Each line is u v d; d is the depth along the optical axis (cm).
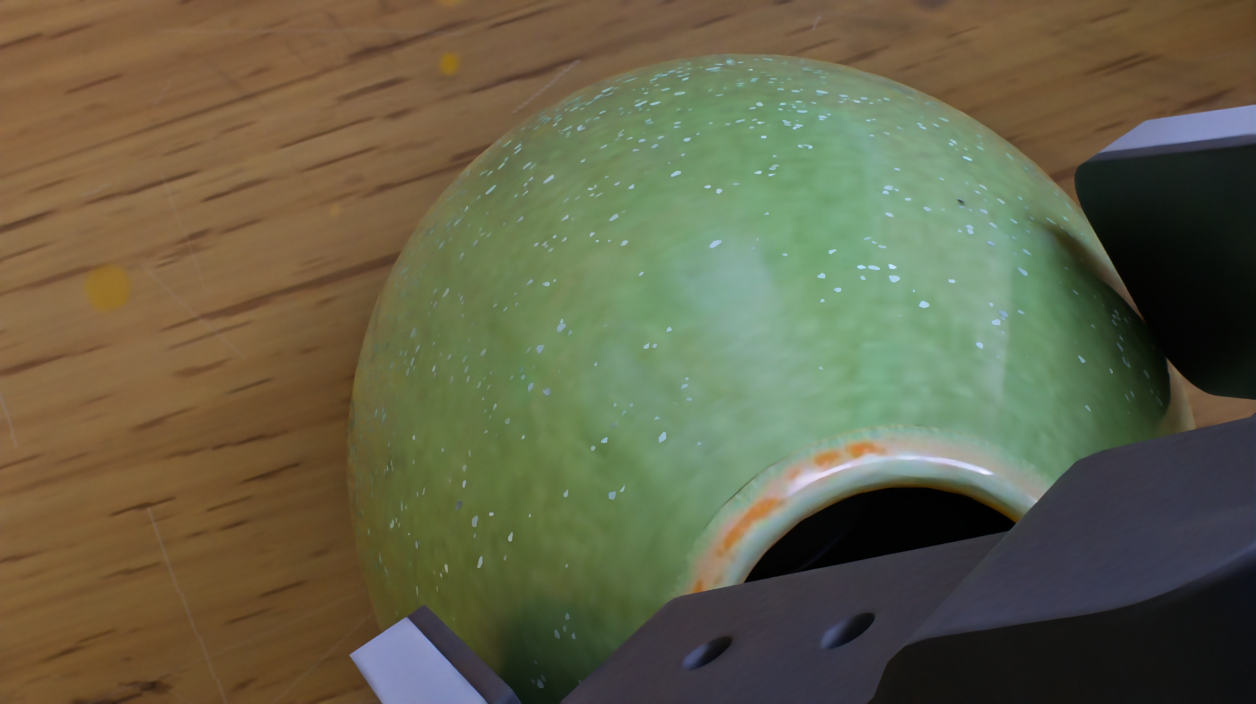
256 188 26.2
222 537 26.7
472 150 26.3
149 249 26.2
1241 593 6.4
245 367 26.5
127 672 26.8
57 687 26.8
